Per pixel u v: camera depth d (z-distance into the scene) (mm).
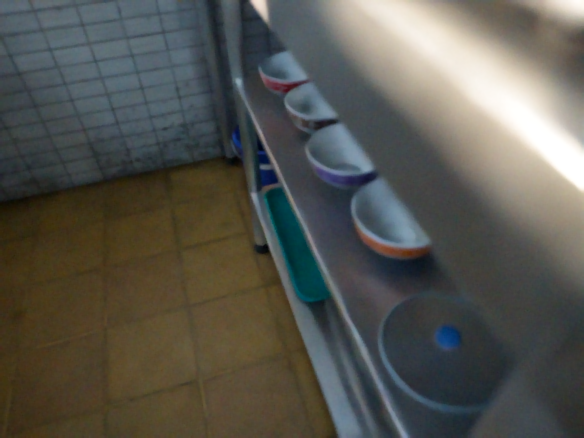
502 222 169
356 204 531
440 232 216
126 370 994
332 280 508
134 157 1474
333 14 231
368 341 450
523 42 152
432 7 180
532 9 174
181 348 1028
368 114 267
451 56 147
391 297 487
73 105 1304
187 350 1024
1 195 1423
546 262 123
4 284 1188
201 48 1306
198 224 1325
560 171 111
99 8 1161
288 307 1098
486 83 133
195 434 887
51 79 1240
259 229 1170
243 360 1000
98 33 1199
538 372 169
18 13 1116
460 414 394
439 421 390
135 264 1221
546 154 114
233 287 1150
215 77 1313
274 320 1072
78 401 946
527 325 169
